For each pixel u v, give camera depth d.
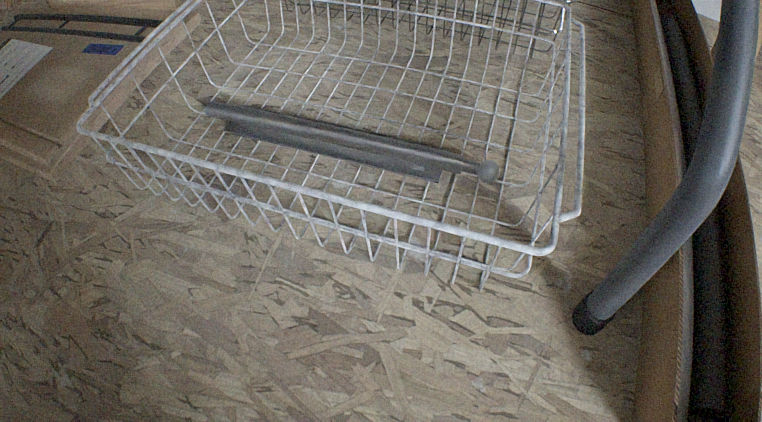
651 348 0.323
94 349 0.357
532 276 0.395
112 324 0.372
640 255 0.263
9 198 0.463
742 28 0.177
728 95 0.187
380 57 0.584
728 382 0.301
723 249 0.380
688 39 0.582
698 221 0.216
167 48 0.606
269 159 0.479
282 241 0.422
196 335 0.368
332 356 0.358
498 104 0.527
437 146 0.488
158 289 0.393
